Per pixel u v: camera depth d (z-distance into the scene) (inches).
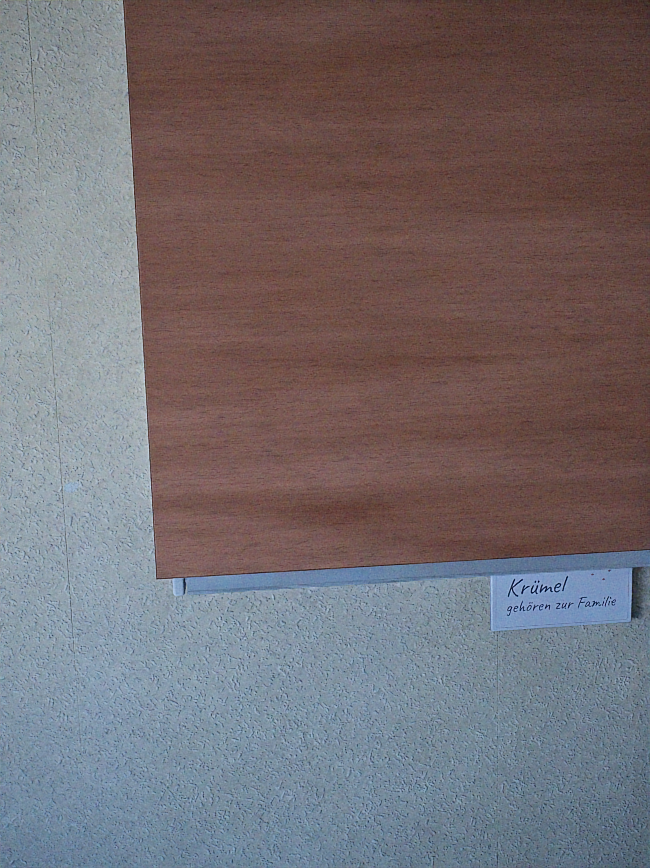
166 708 44.62
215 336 29.70
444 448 31.08
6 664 43.44
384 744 46.13
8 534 42.56
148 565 43.49
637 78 29.96
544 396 31.20
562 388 31.23
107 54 39.98
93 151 40.50
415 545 31.48
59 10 39.51
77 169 40.54
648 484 32.07
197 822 45.66
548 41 29.48
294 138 29.07
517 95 29.63
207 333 29.66
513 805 47.41
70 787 44.68
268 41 28.55
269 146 29.02
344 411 30.52
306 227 29.51
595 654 46.67
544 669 46.48
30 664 43.57
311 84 28.88
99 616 43.59
